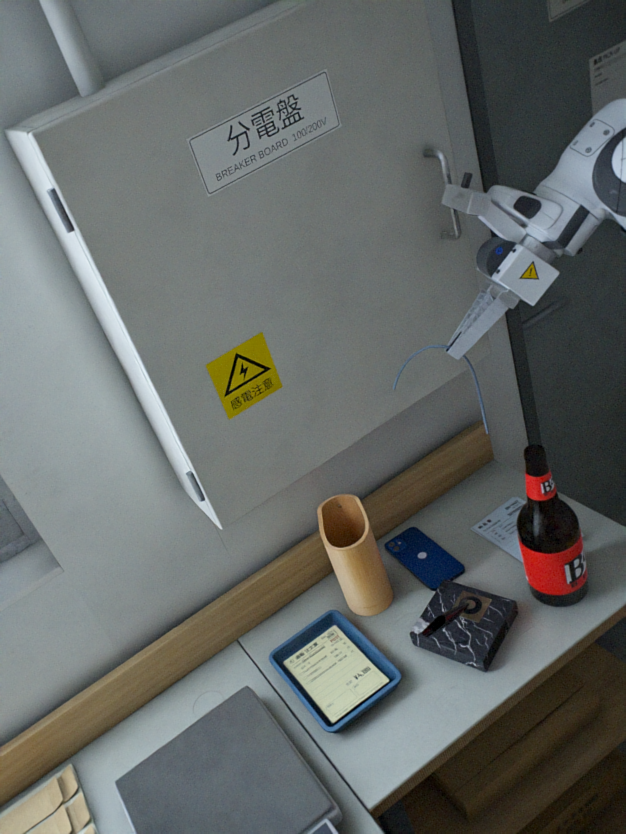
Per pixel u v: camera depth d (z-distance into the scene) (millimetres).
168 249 886
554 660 1076
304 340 1019
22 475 1054
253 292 958
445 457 1391
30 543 1206
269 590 1304
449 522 1360
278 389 1027
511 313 1377
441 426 1402
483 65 1330
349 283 1020
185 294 915
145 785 1086
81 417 1065
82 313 1013
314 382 1051
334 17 882
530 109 1411
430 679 1117
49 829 1123
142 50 934
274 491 1086
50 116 827
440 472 1399
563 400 1746
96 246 846
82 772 1198
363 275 1027
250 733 1094
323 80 902
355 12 891
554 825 1458
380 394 1115
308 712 1143
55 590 1143
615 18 1428
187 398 967
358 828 979
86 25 896
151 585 1222
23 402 1018
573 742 1321
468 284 1119
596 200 894
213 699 1224
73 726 1210
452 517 1368
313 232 968
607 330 1731
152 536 1190
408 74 952
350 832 978
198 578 1262
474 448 1419
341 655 1192
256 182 908
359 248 1008
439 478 1403
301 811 975
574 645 1085
